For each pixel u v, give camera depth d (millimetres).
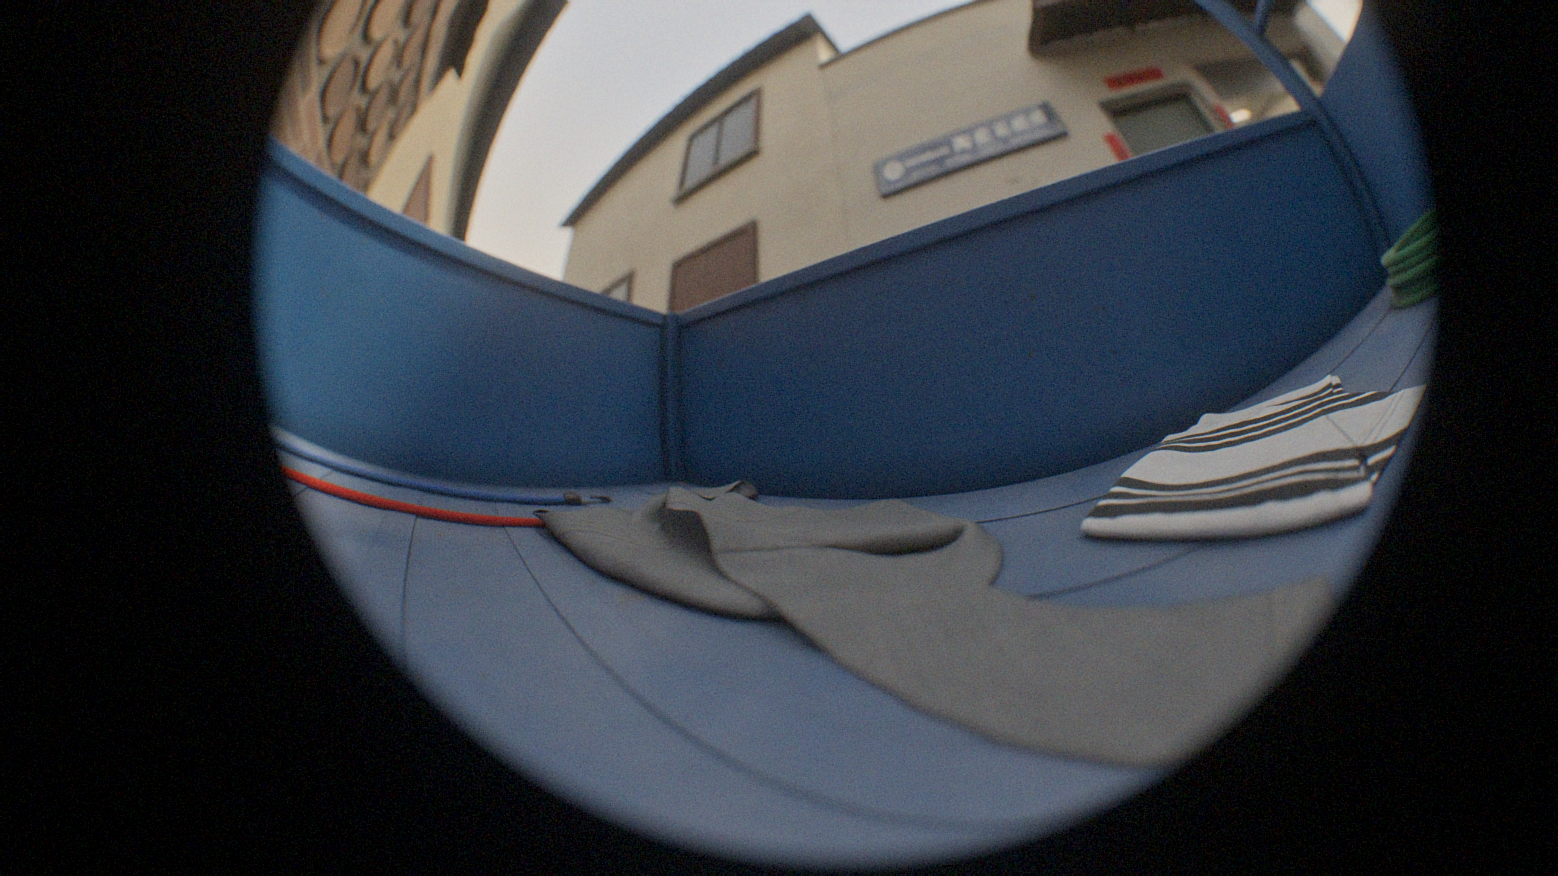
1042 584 77
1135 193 245
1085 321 244
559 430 277
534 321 290
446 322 182
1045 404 240
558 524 118
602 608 67
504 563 66
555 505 184
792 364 369
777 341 388
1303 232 121
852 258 368
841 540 145
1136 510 83
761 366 388
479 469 167
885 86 2512
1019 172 1784
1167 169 230
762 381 381
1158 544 64
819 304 377
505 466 197
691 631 70
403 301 134
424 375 143
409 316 139
